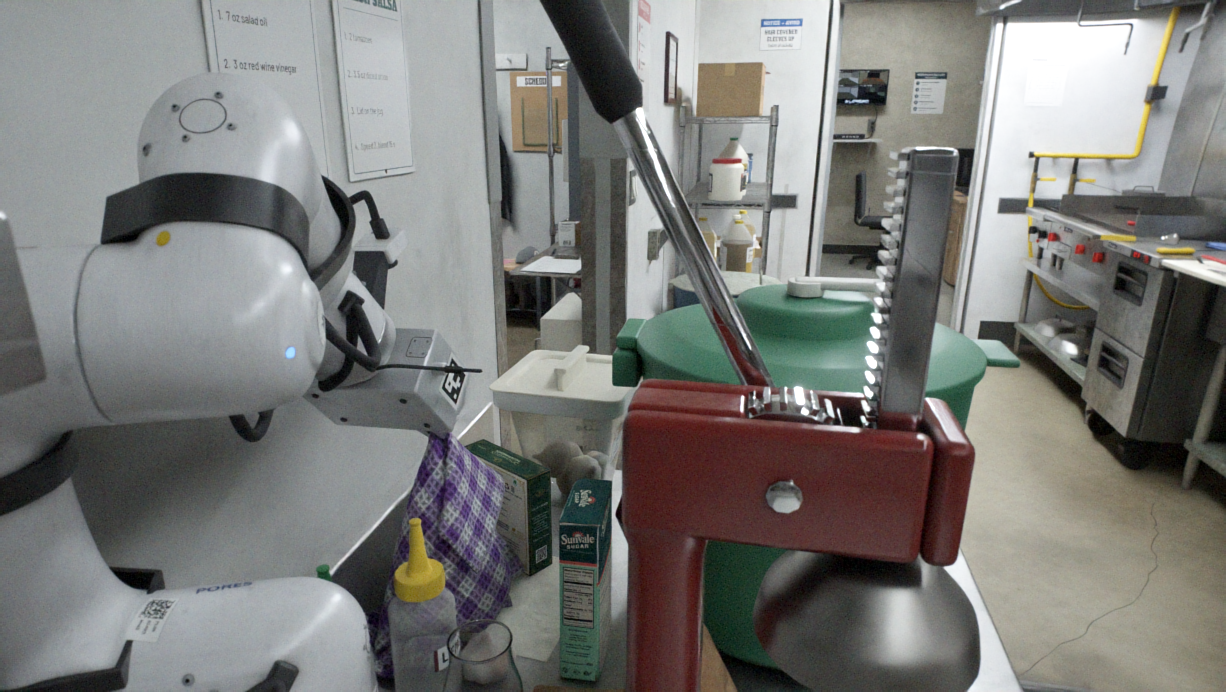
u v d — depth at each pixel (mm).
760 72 3499
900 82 7363
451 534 744
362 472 844
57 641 358
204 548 600
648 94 2749
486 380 1224
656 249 3014
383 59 827
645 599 368
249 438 419
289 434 704
